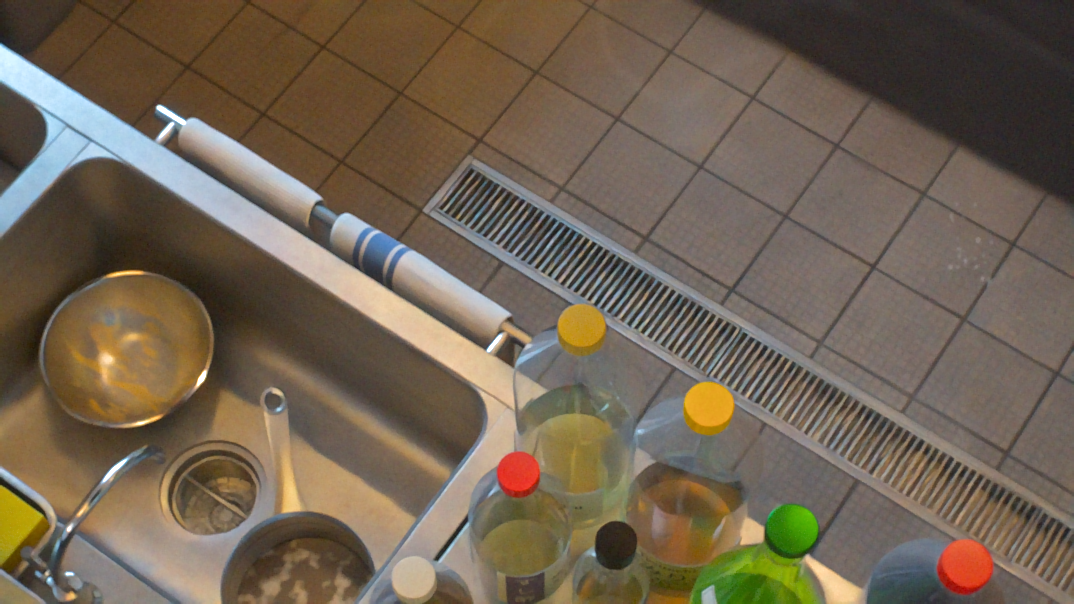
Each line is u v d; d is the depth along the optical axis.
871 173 2.629
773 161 2.638
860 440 2.502
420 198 2.612
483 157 2.642
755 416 2.461
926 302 2.535
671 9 2.758
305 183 2.623
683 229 2.588
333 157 2.645
